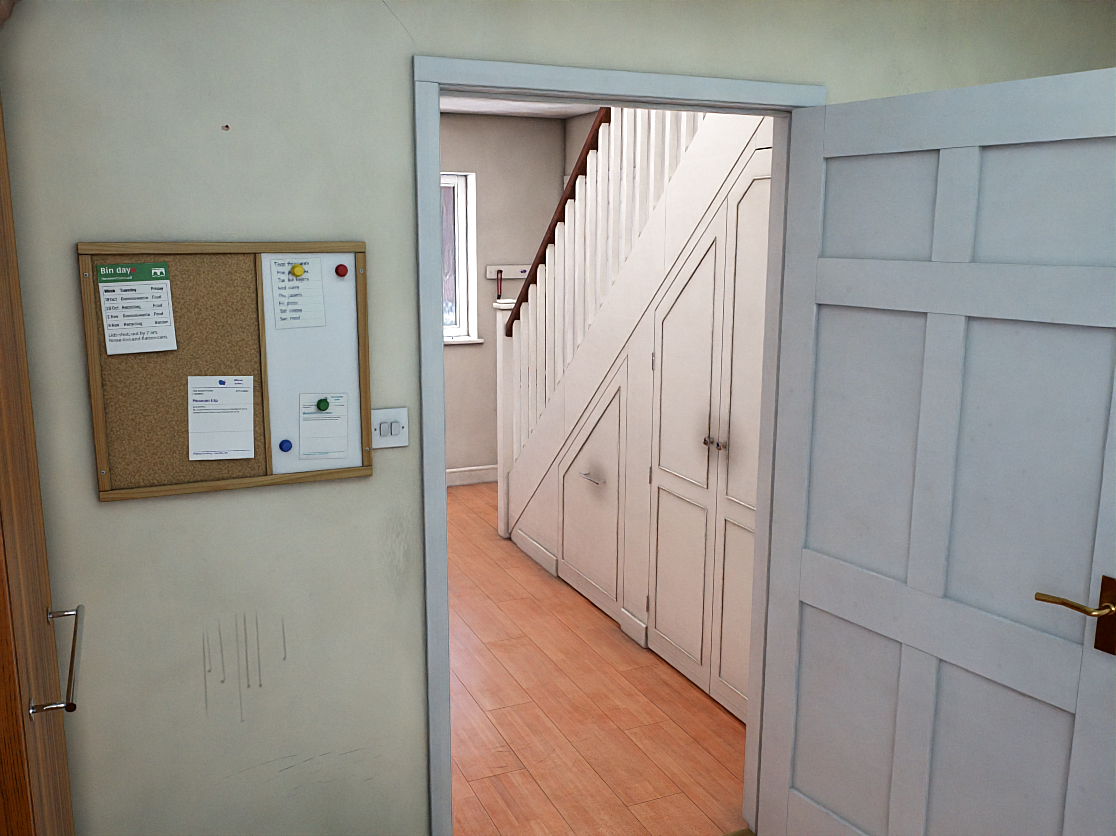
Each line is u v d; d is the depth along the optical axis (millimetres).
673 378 3701
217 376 1942
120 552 1937
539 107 5878
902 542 2249
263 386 1978
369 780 2244
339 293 2012
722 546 3473
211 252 1891
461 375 6506
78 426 1866
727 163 3265
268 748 2132
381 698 2220
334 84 1945
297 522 2070
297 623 2109
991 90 1943
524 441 5185
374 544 2148
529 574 4927
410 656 2231
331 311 2011
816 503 2455
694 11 2235
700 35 2251
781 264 2507
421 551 2196
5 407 1440
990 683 2096
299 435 2029
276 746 2139
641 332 3905
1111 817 1890
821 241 2353
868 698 2379
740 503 3339
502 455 5401
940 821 2240
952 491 2121
